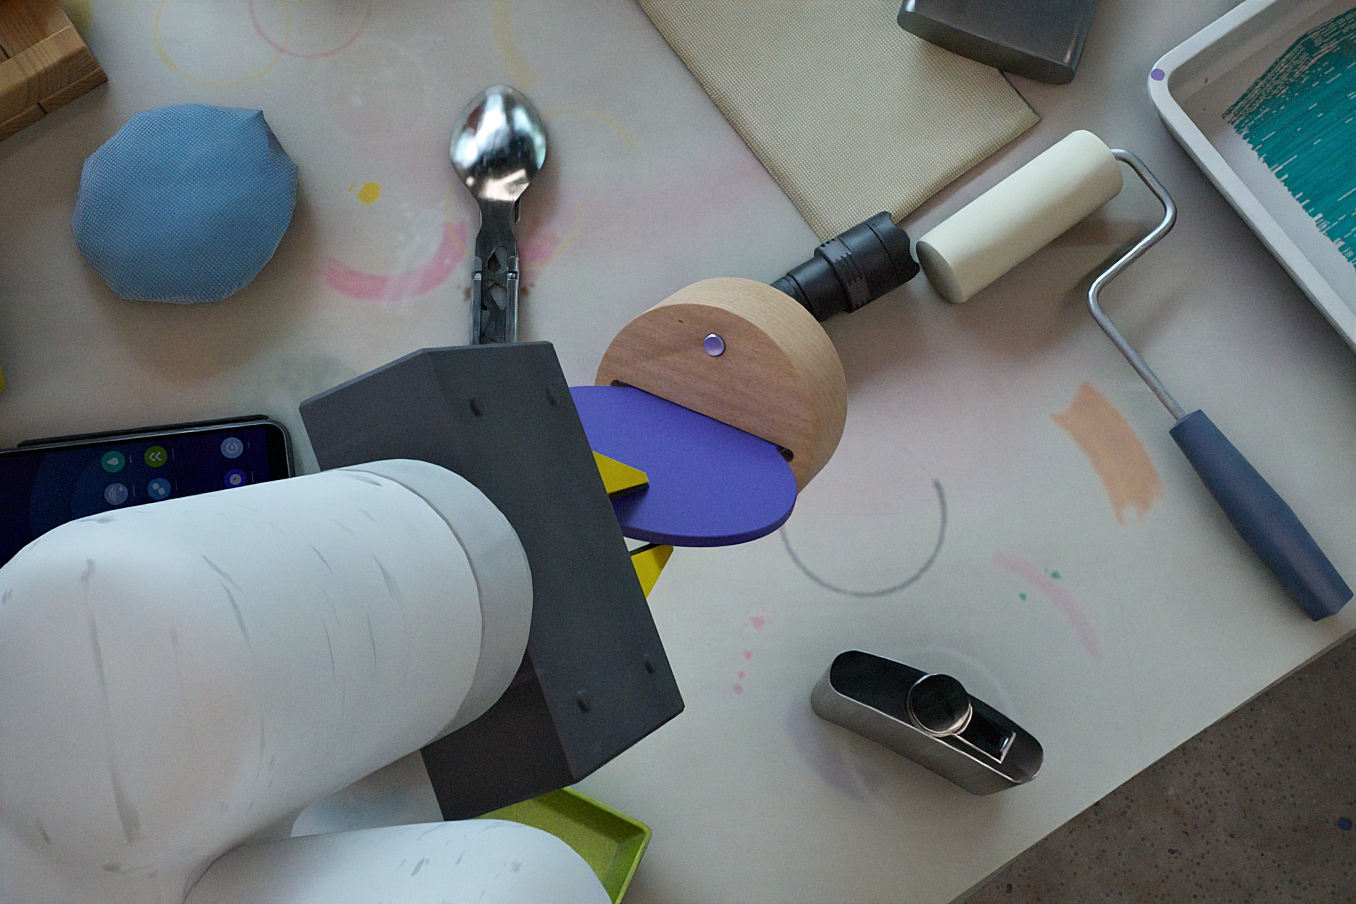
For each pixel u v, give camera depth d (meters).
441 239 0.851
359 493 0.412
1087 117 0.871
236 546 0.353
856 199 0.855
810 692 0.795
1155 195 0.840
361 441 0.484
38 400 0.828
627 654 0.523
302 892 0.344
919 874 0.774
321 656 0.357
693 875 0.773
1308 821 1.528
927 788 0.784
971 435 0.827
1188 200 0.859
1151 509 0.818
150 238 0.812
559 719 0.470
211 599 0.338
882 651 0.800
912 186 0.857
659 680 0.538
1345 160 0.861
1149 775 1.537
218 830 0.343
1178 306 0.845
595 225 0.854
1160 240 0.854
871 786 0.784
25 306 0.840
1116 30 0.883
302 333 0.838
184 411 0.827
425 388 0.476
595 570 0.524
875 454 0.824
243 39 0.878
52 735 0.343
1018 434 0.827
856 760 0.787
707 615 0.803
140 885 0.351
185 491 0.789
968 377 0.835
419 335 0.838
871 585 0.808
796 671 0.797
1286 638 0.803
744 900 0.771
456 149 0.851
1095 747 0.789
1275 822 1.528
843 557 0.811
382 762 0.407
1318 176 0.858
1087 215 0.836
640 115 0.869
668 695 0.540
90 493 0.781
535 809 0.775
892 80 0.872
